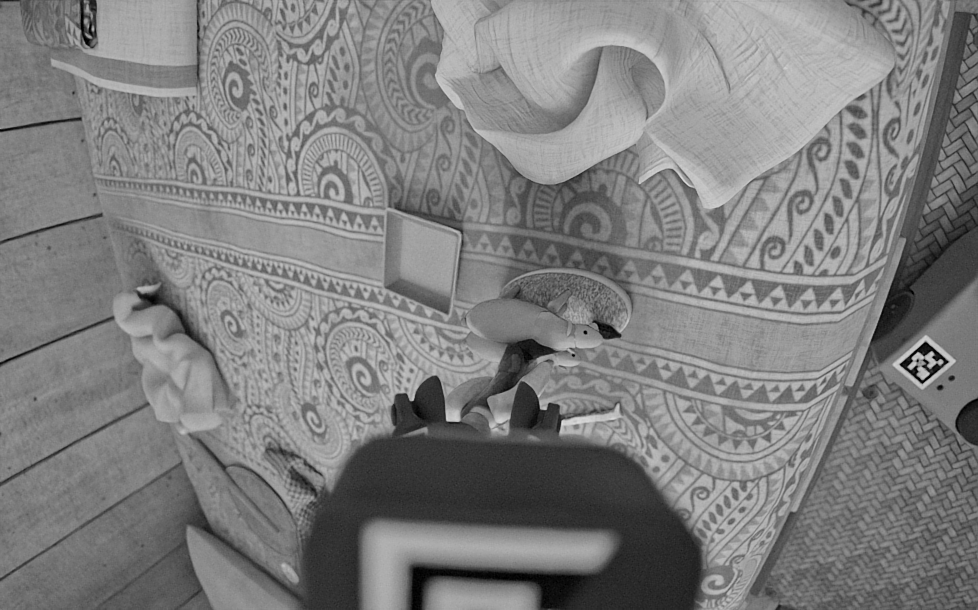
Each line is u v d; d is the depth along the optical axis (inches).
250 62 19.26
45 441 34.42
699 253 13.23
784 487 15.05
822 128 10.68
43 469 34.36
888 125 10.10
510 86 13.80
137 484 42.83
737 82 10.98
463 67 13.30
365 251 19.93
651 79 11.56
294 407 27.86
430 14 14.51
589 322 14.39
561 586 2.16
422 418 9.45
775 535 16.41
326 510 2.10
